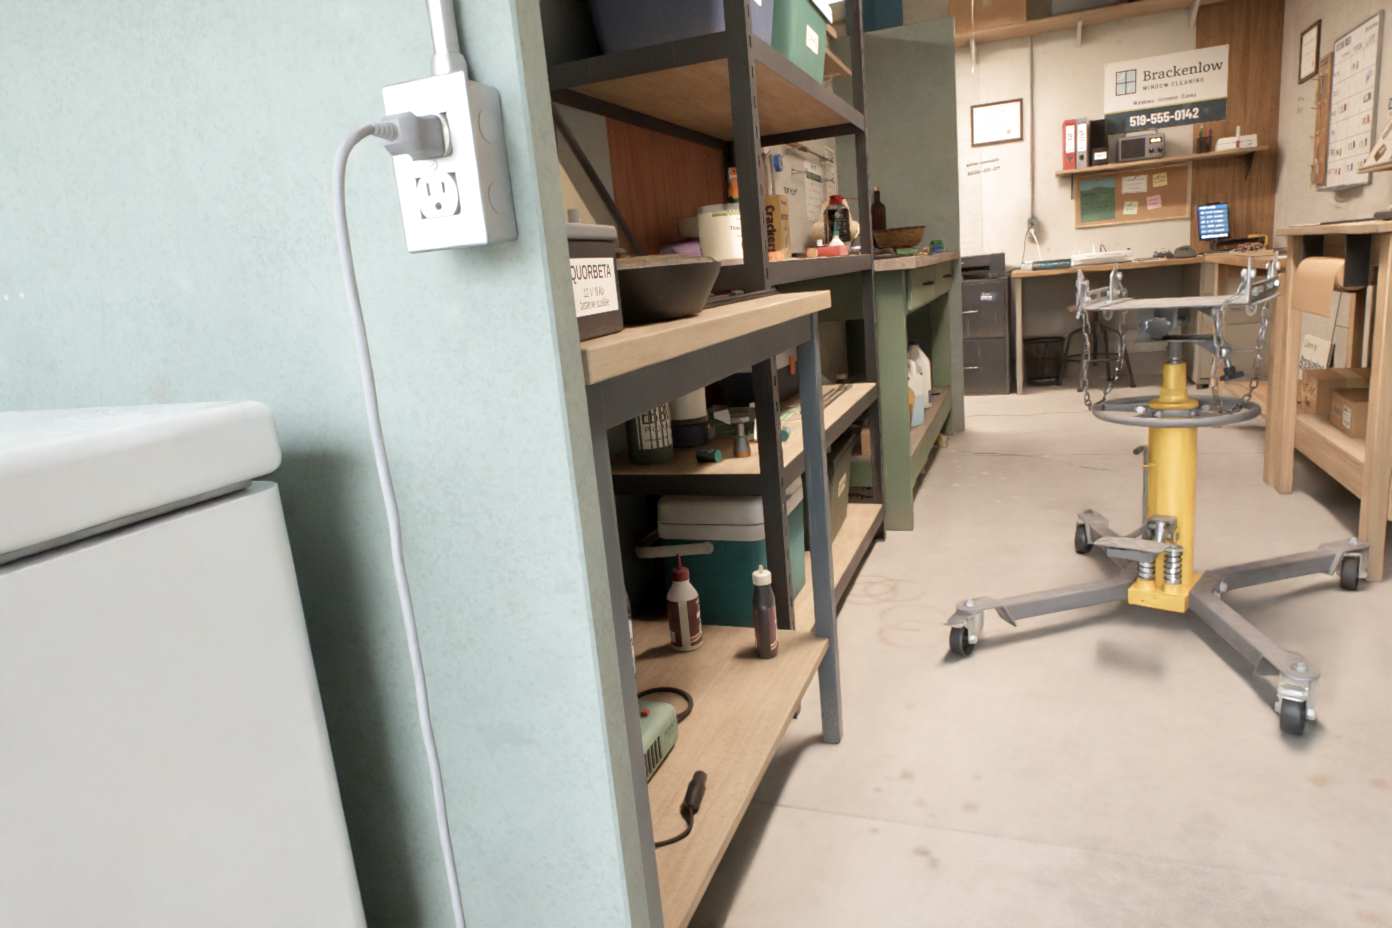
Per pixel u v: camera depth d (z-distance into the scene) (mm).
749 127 1536
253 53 687
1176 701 1713
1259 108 5096
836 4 5773
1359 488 2318
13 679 477
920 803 1471
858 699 1837
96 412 655
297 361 745
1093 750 1576
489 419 689
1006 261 5773
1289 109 4864
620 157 2065
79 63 754
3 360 882
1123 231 5491
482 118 600
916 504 3220
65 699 503
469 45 620
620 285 945
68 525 507
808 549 2431
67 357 847
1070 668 1884
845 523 2665
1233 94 5125
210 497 615
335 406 742
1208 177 5265
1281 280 2893
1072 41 5349
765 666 1539
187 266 764
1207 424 1833
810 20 2200
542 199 636
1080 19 5104
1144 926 1166
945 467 3727
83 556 513
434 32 603
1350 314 3740
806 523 2405
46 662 493
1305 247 2600
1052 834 1364
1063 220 5596
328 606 801
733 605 1907
